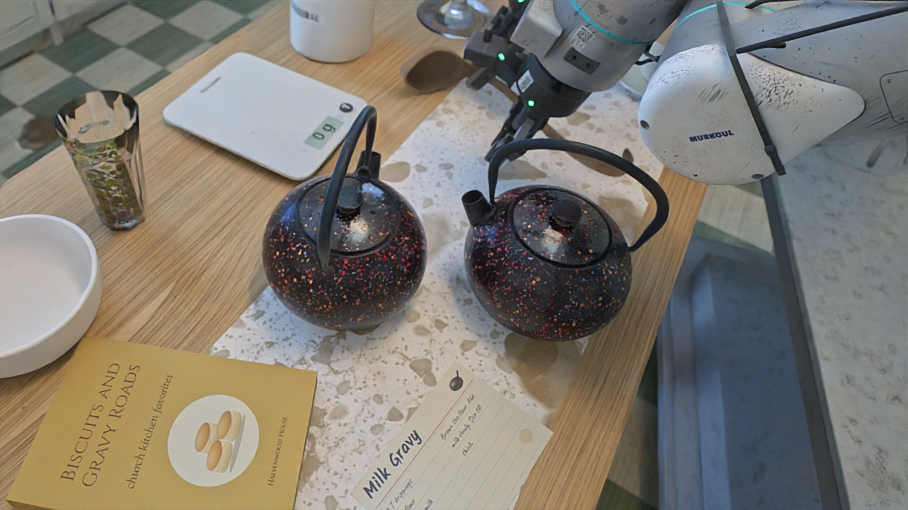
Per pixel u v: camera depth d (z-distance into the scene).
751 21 0.408
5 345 0.561
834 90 0.364
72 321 0.537
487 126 0.834
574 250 0.554
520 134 0.665
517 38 0.590
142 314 0.603
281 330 0.598
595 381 0.578
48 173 0.731
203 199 0.716
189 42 2.500
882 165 1.068
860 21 0.342
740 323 1.304
